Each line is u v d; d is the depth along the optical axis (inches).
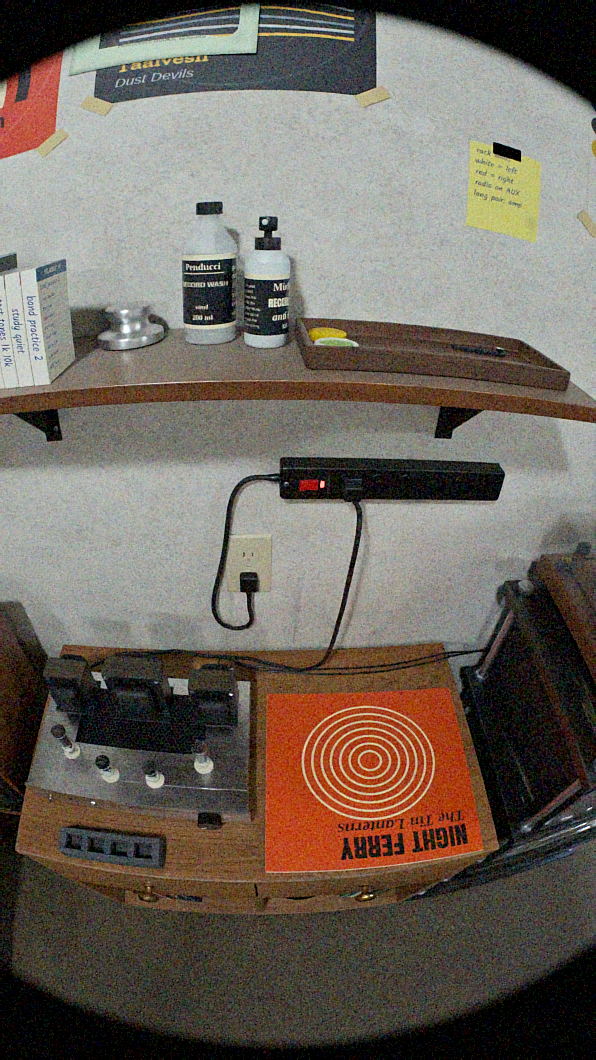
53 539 27.42
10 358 14.14
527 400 15.16
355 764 26.13
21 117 12.44
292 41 11.53
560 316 19.96
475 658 36.66
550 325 20.32
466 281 19.21
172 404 22.75
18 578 29.32
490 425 23.97
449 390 14.97
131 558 28.55
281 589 30.55
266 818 23.22
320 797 24.36
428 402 15.24
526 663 26.24
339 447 24.61
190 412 23.07
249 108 13.98
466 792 24.03
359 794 24.47
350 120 14.43
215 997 28.30
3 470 24.27
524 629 23.77
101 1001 25.40
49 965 27.84
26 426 22.77
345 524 27.63
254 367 15.62
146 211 16.82
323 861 21.02
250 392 14.88
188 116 14.03
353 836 22.25
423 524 27.87
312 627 32.91
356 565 29.58
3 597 30.41
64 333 15.53
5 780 22.52
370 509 27.06
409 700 29.86
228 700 25.58
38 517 26.38
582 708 18.90
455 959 31.00
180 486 25.63
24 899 34.47
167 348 17.62
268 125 14.59
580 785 17.06
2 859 38.11
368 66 12.40
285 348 17.56
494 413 23.53
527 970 27.25
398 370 15.60
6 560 28.32
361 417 23.61
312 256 18.63
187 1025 24.59
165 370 15.42
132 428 23.39
